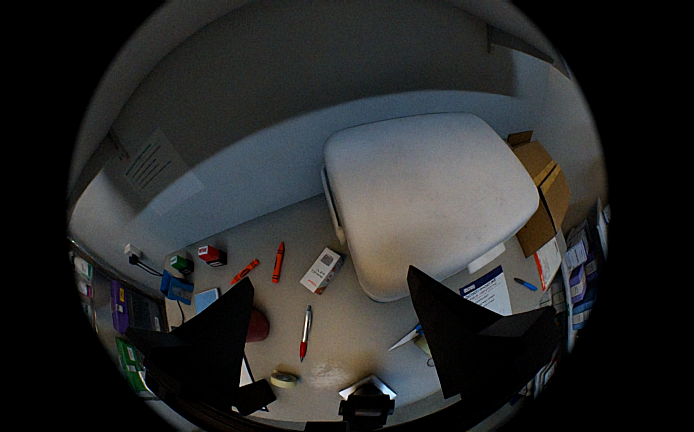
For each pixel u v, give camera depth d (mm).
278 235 470
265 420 588
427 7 133
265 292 397
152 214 333
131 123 133
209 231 487
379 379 251
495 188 168
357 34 201
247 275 425
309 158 406
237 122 279
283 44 191
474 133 219
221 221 473
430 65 266
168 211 359
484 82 298
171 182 301
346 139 239
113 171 156
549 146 431
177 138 238
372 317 340
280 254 429
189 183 331
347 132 247
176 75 141
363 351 303
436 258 146
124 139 140
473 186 175
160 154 236
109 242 260
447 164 195
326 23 174
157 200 312
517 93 315
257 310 375
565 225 389
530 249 282
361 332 327
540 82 213
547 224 208
